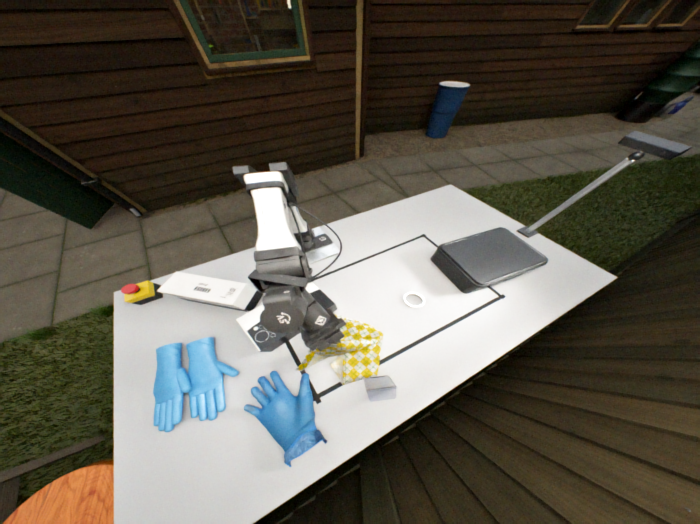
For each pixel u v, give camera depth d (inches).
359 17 62.26
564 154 111.05
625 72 125.95
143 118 58.40
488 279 23.51
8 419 40.65
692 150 114.23
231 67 57.60
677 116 146.93
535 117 141.70
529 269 24.72
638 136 19.69
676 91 121.64
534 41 101.58
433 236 33.07
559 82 123.05
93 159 60.78
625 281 46.18
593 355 28.08
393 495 22.93
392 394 19.91
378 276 28.32
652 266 48.83
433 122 116.10
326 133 87.31
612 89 134.68
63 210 67.14
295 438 16.77
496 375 38.27
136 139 61.38
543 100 131.50
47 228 75.05
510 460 19.72
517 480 17.39
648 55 119.82
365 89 79.10
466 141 121.06
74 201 70.34
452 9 85.43
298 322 10.67
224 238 72.07
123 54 48.05
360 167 102.27
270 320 10.42
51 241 71.05
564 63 113.87
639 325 29.63
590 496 14.12
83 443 37.19
